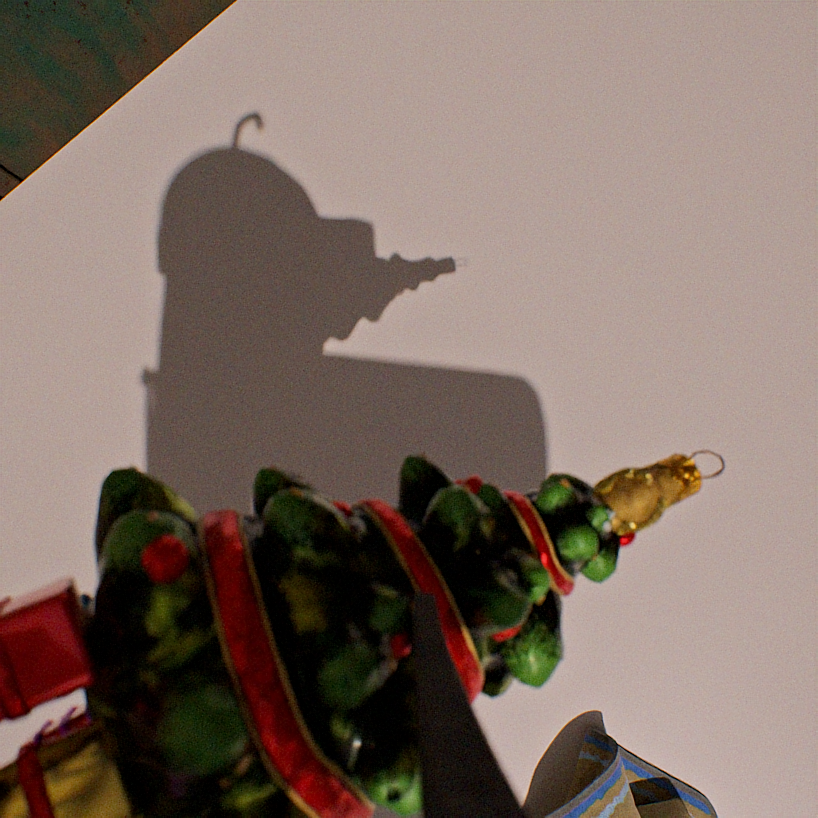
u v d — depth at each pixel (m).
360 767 0.117
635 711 0.449
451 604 0.134
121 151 0.519
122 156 0.518
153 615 0.113
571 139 0.495
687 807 0.438
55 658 0.113
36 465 0.497
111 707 0.114
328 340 0.491
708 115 0.489
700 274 0.477
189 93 0.520
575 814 0.411
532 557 0.144
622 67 0.498
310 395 0.488
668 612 0.454
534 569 0.139
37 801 0.106
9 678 0.111
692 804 0.438
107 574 0.113
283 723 0.111
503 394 0.478
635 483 0.168
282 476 0.153
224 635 0.114
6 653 0.111
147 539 0.112
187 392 0.494
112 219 0.513
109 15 1.134
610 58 0.499
